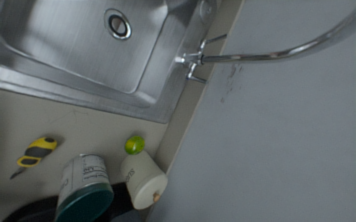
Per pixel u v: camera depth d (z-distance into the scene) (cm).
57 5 26.0
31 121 19.0
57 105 20.6
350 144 17.3
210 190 29.4
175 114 43.0
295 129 21.8
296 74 23.8
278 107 24.4
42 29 25.7
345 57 19.9
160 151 43.4
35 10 24.2
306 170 19.6
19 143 18.9
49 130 21.0
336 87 19.7
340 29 12.4
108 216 26.5
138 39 40.7
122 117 30.2
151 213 40.8
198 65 34.3
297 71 23.8
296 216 19.1
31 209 21.2
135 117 32.7
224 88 34.1
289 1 28.1
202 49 34.6
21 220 19.7
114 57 37.4
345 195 16.5
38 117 19.4
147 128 37.7
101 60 35.3
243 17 35.8
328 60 21.2
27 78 17.1
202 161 32.9
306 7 25.5
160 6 42.1
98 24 32.0
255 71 29.4
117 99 28.7
